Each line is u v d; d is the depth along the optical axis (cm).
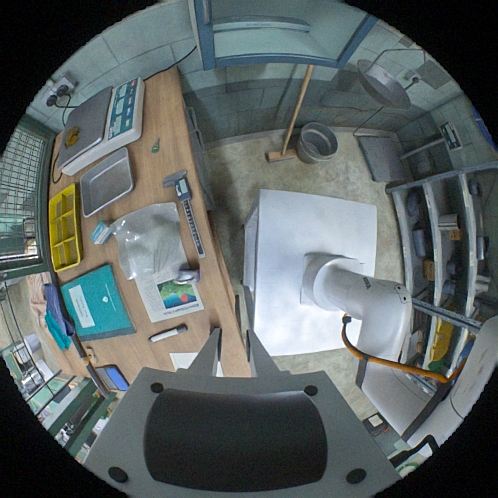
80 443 16.8
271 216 44.7
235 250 136.9
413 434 7.2
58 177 39.7
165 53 34.0
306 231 45.6
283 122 113.2
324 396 6.0
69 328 40.9
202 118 88.5
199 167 73.7
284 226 45.1
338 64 29.0
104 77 30.1
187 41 31.6
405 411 11.0
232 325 48.6
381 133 136.1
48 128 31.0
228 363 49.4
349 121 116.0
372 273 48.1
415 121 96.7
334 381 154.3
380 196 143.4
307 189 137.7
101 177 42.0
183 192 43.8
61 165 31.8
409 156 127.8
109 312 43.7
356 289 27.2
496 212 42.1
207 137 112.1
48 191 41.9
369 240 47.3
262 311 46.2
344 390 157.2
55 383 100.4
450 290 91.8
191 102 71.1
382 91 46.4
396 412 11.9
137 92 35.1
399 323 18.8
